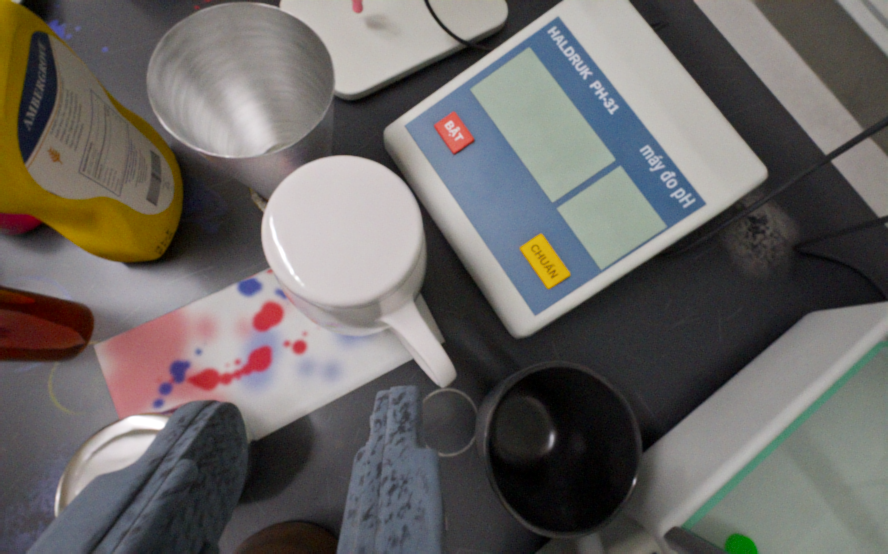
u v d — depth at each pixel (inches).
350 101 13.40
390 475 2.95
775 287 13.56
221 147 10.16
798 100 15.03
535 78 11.42
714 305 13.16
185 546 3.25
